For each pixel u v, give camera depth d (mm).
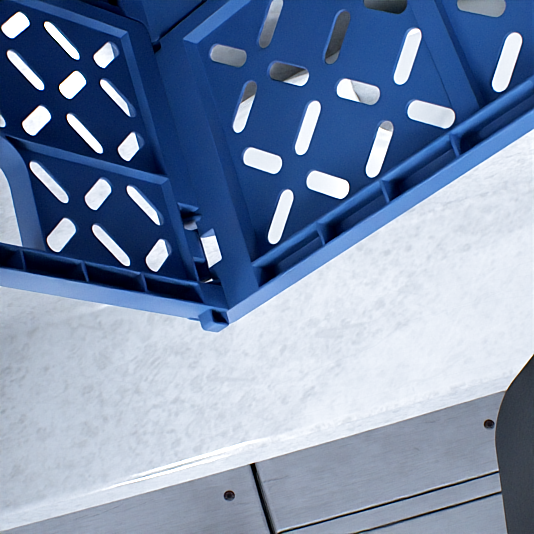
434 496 3444
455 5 369
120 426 674
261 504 3457
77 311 670
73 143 391
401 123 375
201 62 432
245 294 396
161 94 430
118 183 397
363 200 378
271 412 679
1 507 672
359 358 680
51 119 389
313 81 399
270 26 500
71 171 384
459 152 354
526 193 682
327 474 3477
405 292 680
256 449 683
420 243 680
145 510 3446
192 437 677
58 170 380
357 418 683
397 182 373
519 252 683
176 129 426
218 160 412
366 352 680
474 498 3441
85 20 422
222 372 676
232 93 421
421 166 369
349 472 3478
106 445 674
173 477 689
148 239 394
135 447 675
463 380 684
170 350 674
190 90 425
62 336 671
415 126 372
